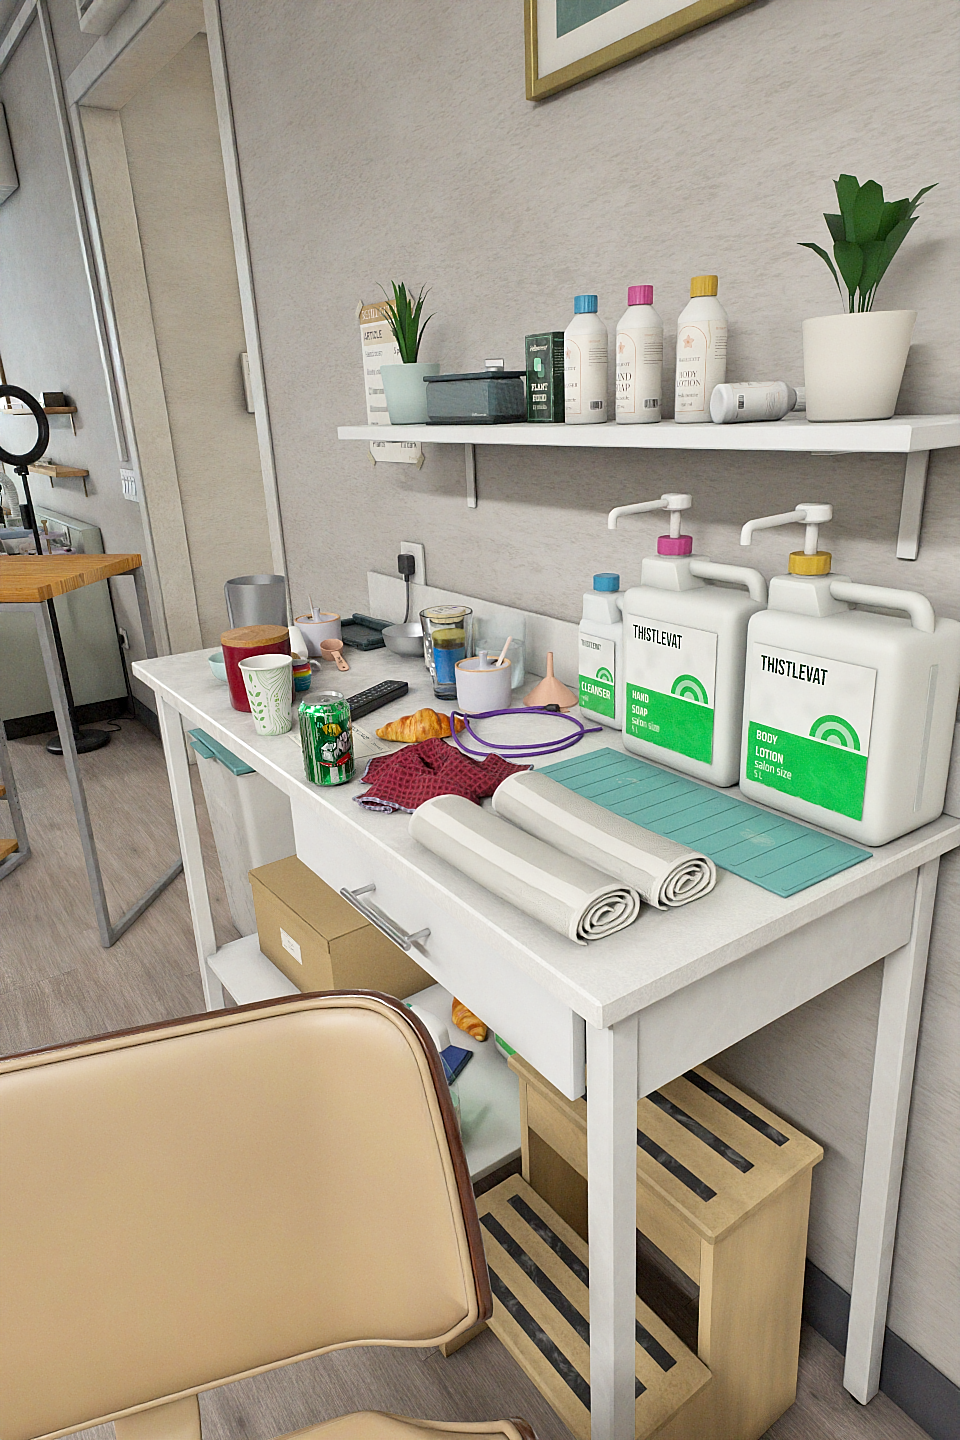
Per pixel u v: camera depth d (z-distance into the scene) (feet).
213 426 11.617
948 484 3.240
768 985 3.088
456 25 4.821
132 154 10.433
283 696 4.573
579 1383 3.787
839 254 2.897
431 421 4.943
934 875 3.515
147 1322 2.480
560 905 2.765
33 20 10.628
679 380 3.561
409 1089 2.434
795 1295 4.174
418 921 3.451
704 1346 3.844
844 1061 4.200
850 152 3.280
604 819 3.234
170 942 8.351
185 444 11.481
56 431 14.528
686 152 3.832
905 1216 4.120
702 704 3.710
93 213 10.365
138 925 8.653
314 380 6.996
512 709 4.806
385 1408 4.465
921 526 3.350
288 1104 2.480
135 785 11.880
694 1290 4.959
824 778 3.303
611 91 4.085
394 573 6.638
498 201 4.844
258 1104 2.459
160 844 10.237
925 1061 3.847
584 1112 4.171
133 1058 2.385
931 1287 4.094
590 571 4.878
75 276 11.661
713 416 3.390
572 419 4.045
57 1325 2.416
